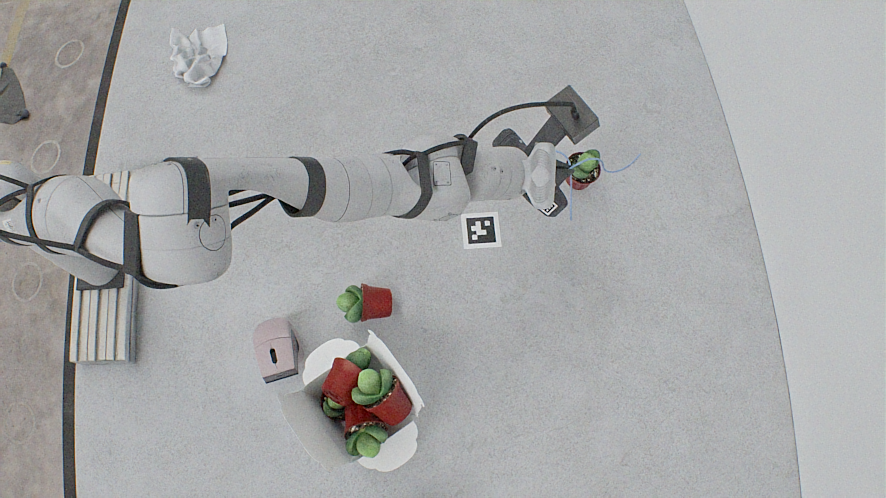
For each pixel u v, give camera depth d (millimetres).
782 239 977
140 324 989
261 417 945
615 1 1239
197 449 923
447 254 1041
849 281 785
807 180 882
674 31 1217
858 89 716
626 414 955
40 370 1713
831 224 825
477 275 1030
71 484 892
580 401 962
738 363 984
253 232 1049
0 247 1850
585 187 1071
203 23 1205
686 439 941
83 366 961
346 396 831
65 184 573
